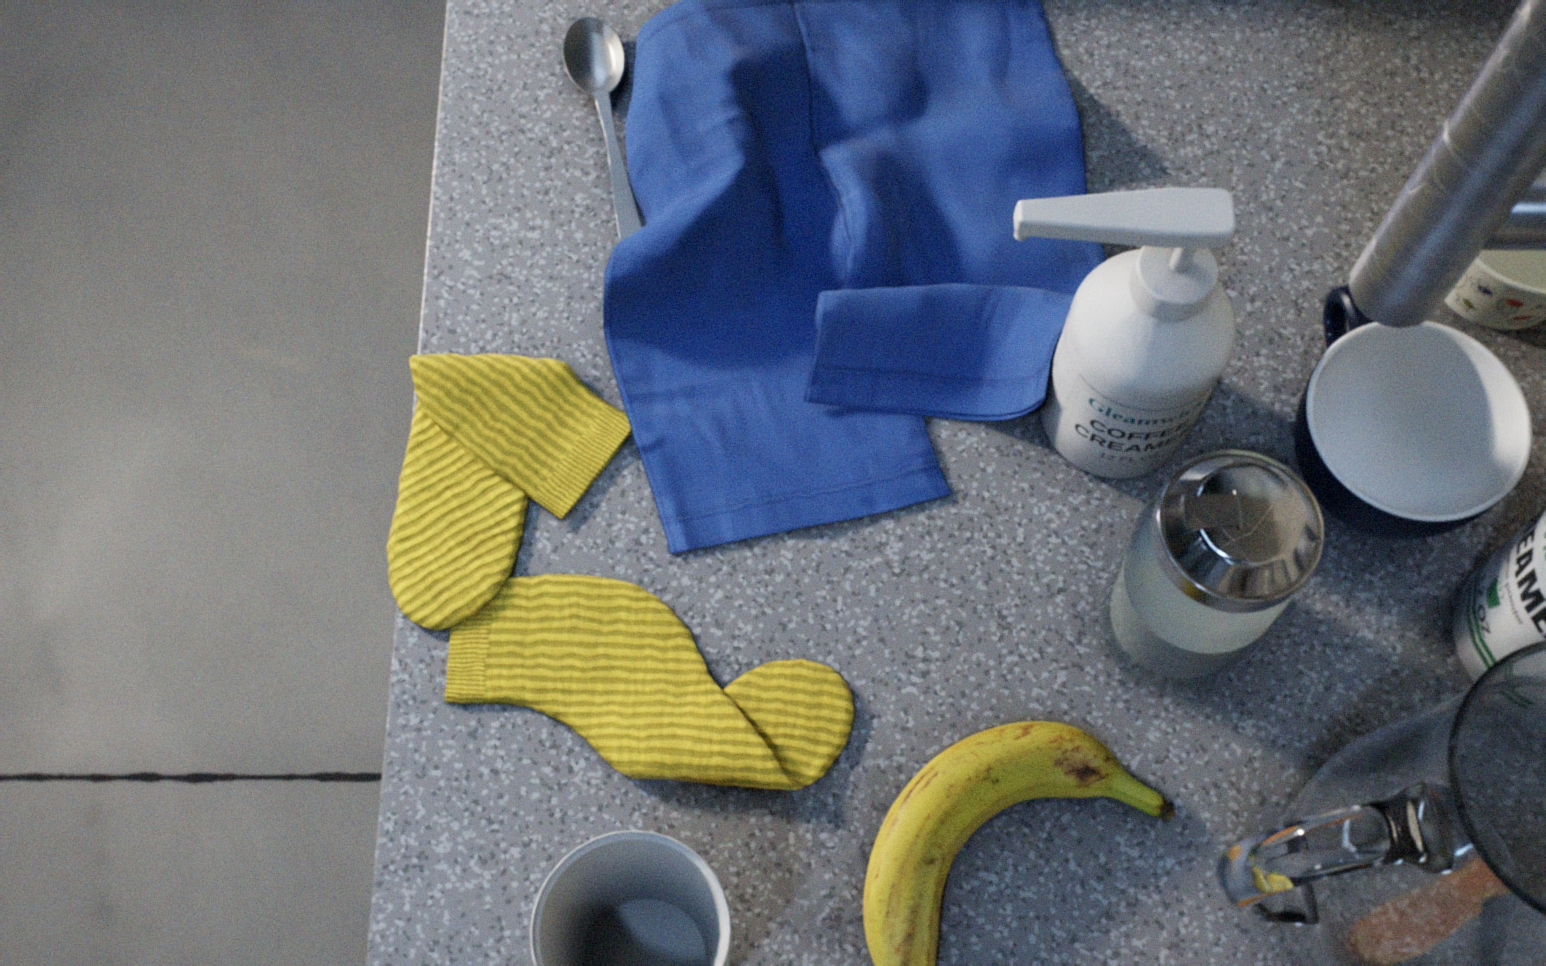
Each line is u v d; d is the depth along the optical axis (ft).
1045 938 2.495
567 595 2.674
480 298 2.884
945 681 2.639
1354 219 2.956
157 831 5.519
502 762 2.586
